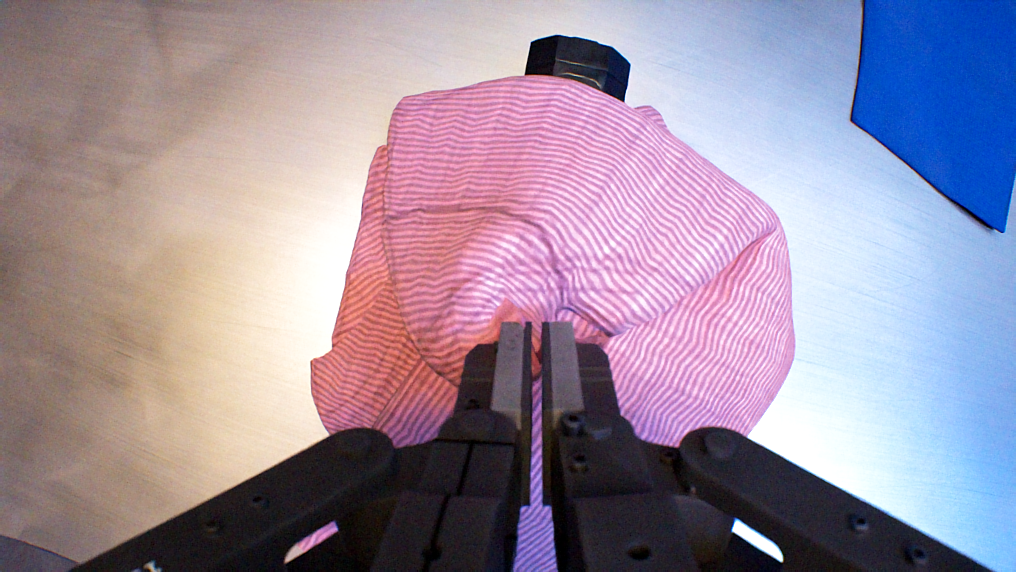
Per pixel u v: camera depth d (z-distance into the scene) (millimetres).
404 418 155
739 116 203
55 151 192
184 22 199
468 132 163
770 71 206
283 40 200
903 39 211
